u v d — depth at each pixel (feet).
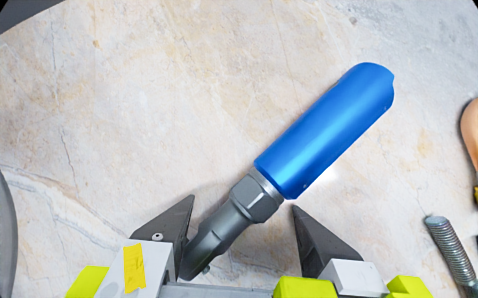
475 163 0.530
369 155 0.574
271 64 0.617
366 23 0.614
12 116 0.646
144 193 0.598
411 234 0.548
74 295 0.272
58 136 0.631
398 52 0.600
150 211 0.592
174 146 0.608
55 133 0.632
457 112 0.573
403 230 0.550
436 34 0.599
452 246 0.500
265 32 0.628
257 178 0.465
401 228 0.551
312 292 0.254
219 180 0.590
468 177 0.555
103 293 0.250
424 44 0.598
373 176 0.568
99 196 0.605
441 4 0.607
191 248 0.458
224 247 0.471
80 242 0.594
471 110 0.539
